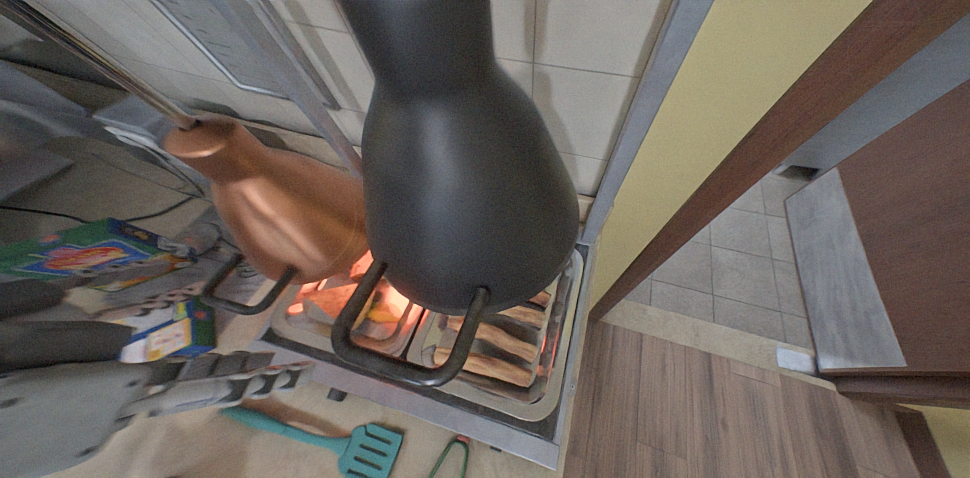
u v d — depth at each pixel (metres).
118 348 0.198
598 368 1.294
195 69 0.629
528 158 0.138
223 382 0.234
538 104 0.447
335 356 0.463
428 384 0.138
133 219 0.667
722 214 1.678
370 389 0.439
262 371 0.261
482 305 0.158
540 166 0.147
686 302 1.432
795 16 0.294
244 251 0.317
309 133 0.707
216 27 0.508
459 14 0.091
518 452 0.396
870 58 0.300
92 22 0.607
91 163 0.757
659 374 1.278
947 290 0.978
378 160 0.132
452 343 0.466
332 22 0.435
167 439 0.470
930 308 1.001
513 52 0.390
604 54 0.360
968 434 1.051
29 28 0.690
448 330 0.476
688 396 1.236
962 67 1.226
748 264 1.523
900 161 1.194
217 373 0.282
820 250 1.395
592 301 1.184
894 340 1.062
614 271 0.885
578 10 0.330
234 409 0.468
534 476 0.429
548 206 0.162
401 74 0.102
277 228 0.290
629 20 0.325
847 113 1.427
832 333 1.253
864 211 1.260
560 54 0.375
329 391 0.451
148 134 0.579
